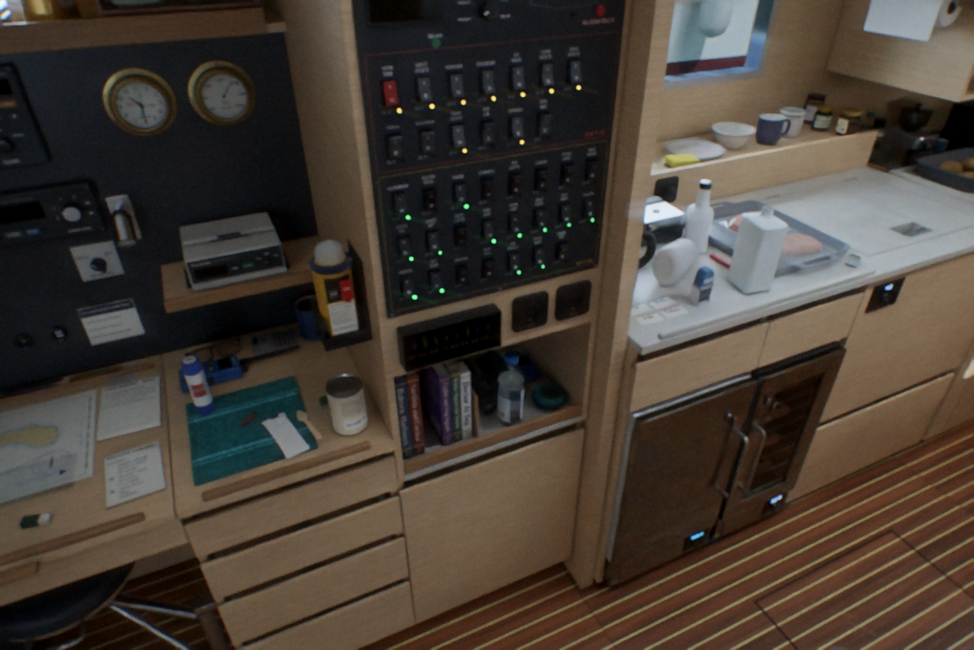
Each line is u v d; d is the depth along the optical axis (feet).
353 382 4.377
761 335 5.147
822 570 6.446
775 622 5.986
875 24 6.710
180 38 4.061
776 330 5.203
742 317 4.855
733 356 5.127
